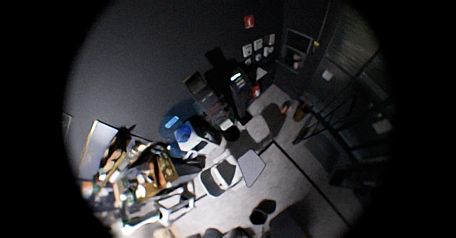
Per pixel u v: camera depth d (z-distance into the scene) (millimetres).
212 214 1460
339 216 694
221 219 1382
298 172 1510
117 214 876
